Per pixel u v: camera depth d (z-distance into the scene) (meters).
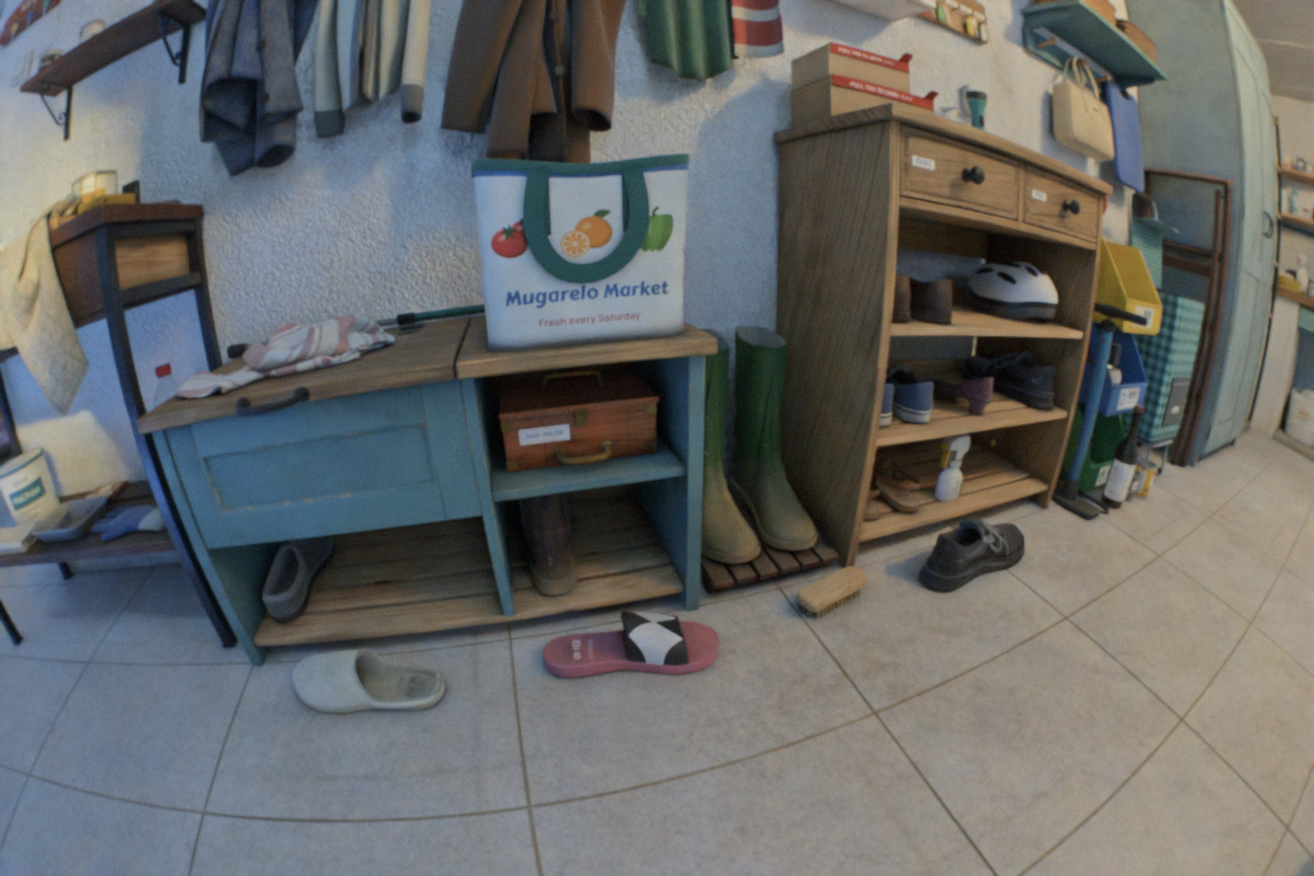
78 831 0.306
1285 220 1.392
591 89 0.725
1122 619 0.762
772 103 0.966
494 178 0.568
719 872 0.481
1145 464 1.194
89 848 0.294
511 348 0.662
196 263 0.736
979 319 0.982
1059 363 1.069
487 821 0.538
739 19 0.816
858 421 0.911
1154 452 1.490
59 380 0.449
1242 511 1.035
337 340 0.665
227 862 0.391
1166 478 1.289
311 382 0.587
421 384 0.646
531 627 0.883
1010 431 1.268
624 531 1.067
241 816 0.464
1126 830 0.391
